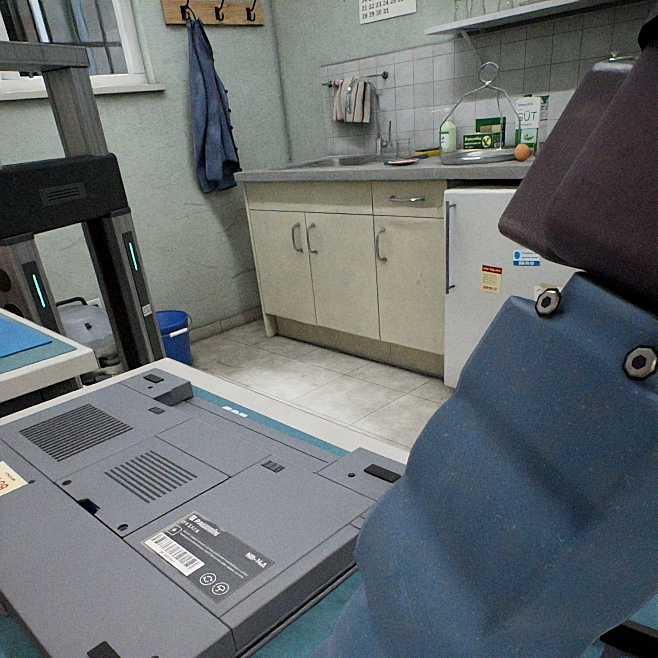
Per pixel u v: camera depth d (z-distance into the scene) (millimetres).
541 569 78
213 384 624
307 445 462
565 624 86
